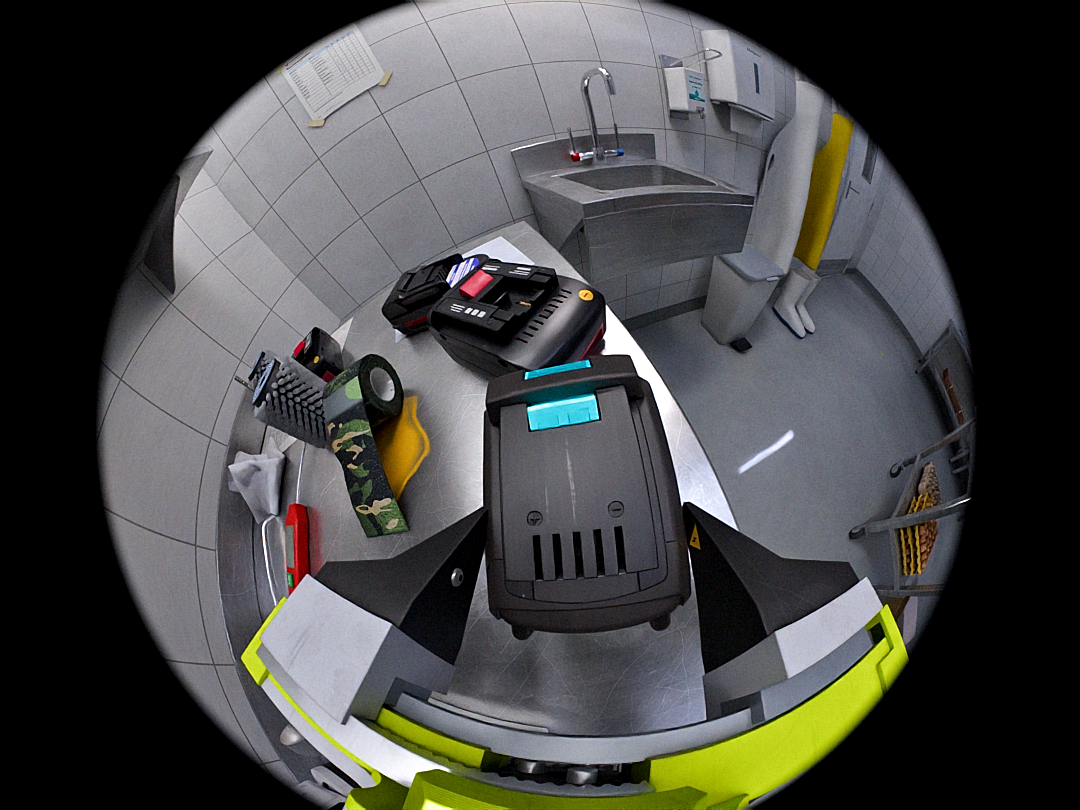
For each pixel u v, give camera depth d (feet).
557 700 0.268
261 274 0.999
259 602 0.501
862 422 1.936
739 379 3.153
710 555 0.178
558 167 1.508
